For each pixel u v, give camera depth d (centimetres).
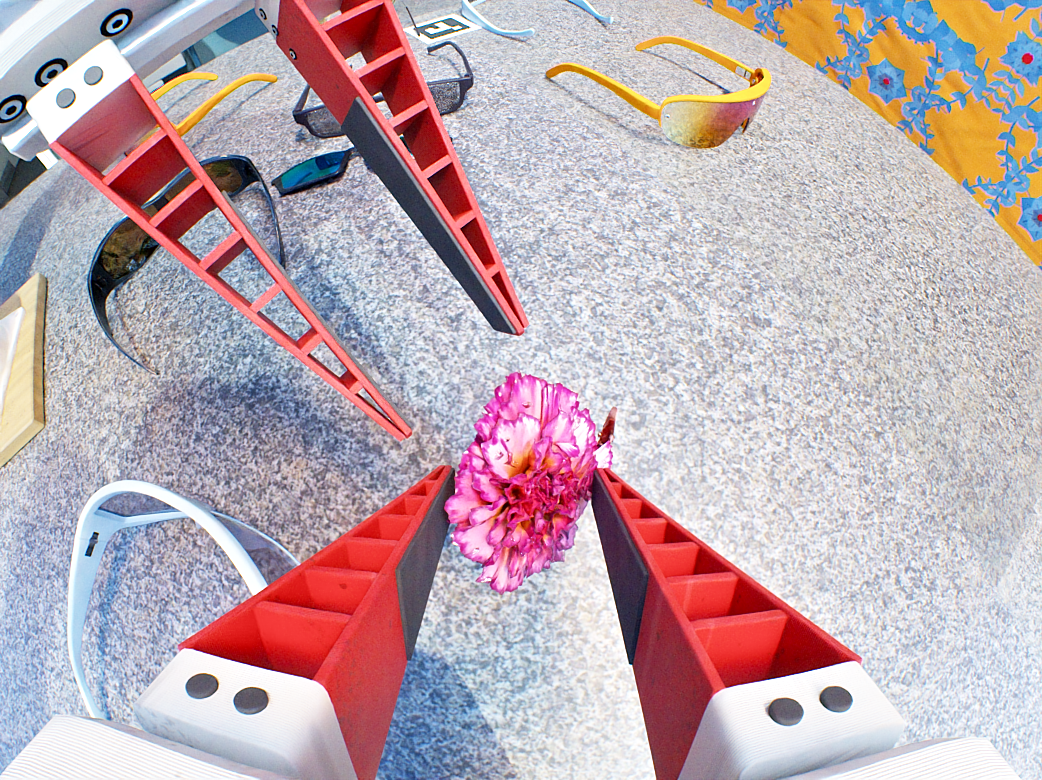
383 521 10.7
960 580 17.9
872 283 26.2
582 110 33.4
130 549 20.4
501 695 17.9
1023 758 12.7
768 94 35.9
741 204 28.9
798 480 21.2
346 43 9.4
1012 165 25.7
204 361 25.0
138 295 27.7
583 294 25.8
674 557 9.0
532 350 24.5
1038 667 14.7
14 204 37.1
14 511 21.0
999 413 21.9
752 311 25.2
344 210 29.3
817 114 34.9
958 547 18.7
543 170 30.2
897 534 19.5
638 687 7.9
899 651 16.9
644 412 23.0
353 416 23.3
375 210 29.2
